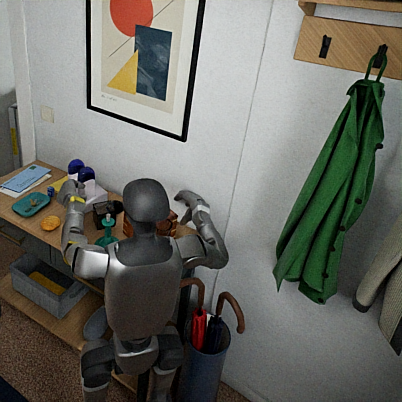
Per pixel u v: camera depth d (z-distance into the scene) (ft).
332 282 3.854
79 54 5.192
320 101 3.763
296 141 4.031
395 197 3.723
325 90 3.703
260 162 4.336
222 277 5.264
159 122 4.843
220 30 4.035
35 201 5.344
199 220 4.151
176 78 4.480
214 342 4.551
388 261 3.552
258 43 3.876
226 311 5.452
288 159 4.149
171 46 4.366
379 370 4.505
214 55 4.168
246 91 4.121
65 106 5.705
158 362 3.973
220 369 5.001
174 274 3.200
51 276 6.570
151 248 3.113
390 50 3.264
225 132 4.434
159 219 2.881
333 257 3.697
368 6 2.720
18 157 8.321
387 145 3.594
